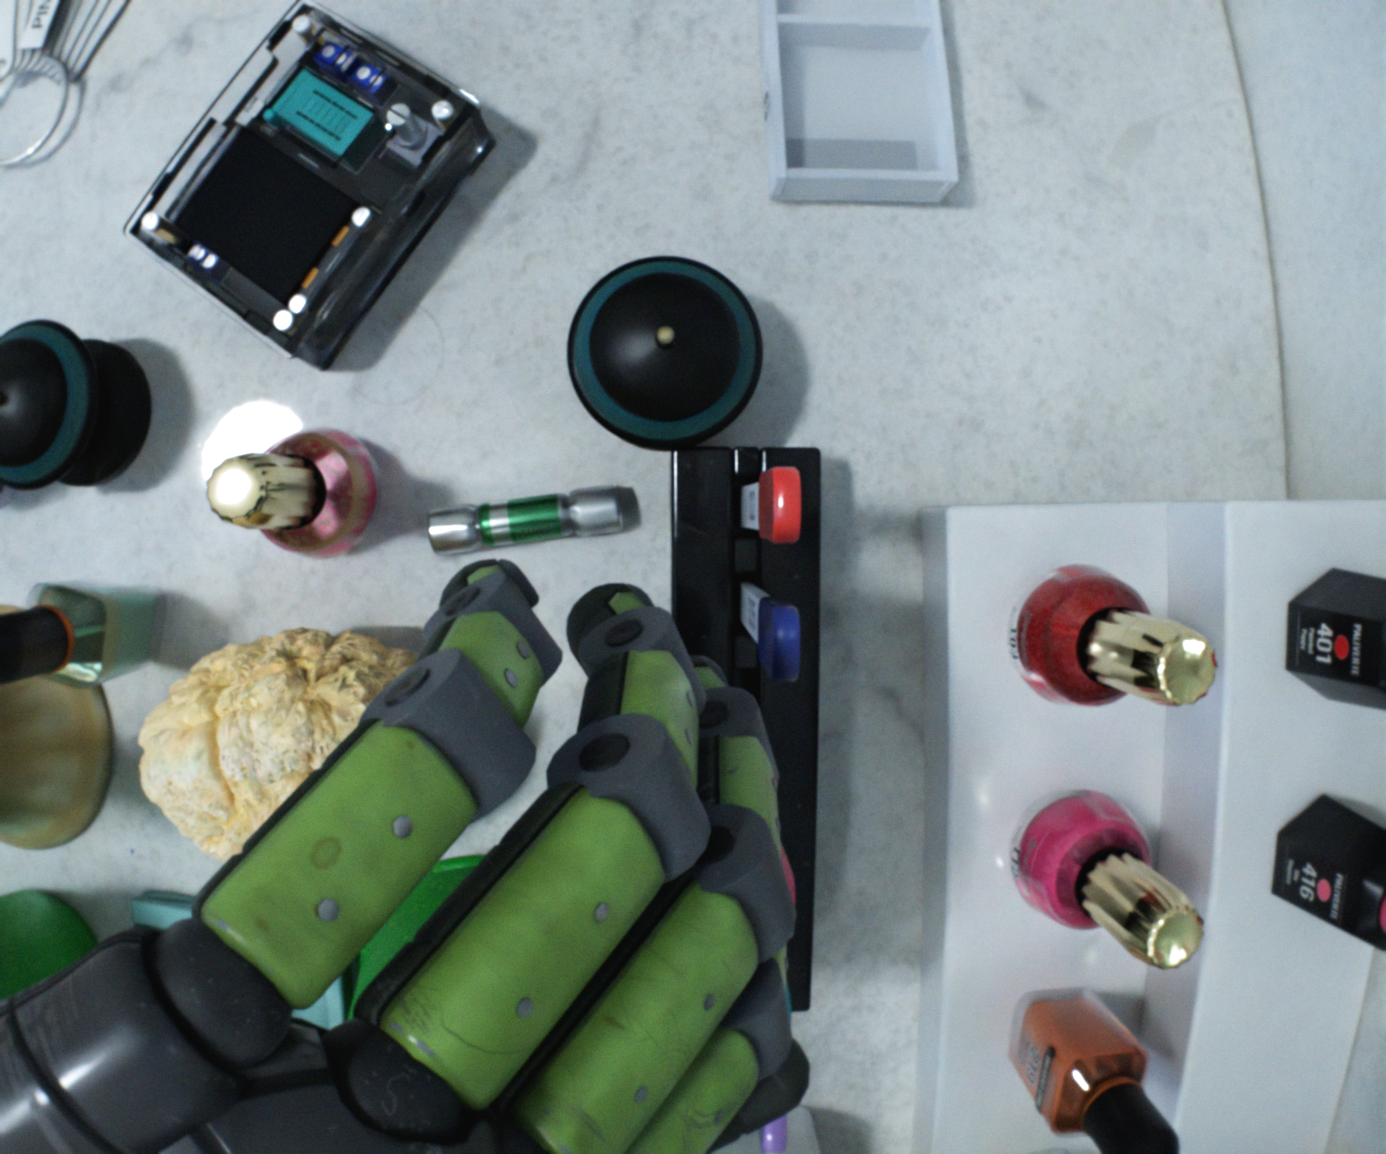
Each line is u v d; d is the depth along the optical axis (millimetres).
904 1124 310
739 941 124
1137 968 278
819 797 302
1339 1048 246
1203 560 249
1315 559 237
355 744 99
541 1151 100
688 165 290
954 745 272
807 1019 306
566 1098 103
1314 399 284
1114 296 296
